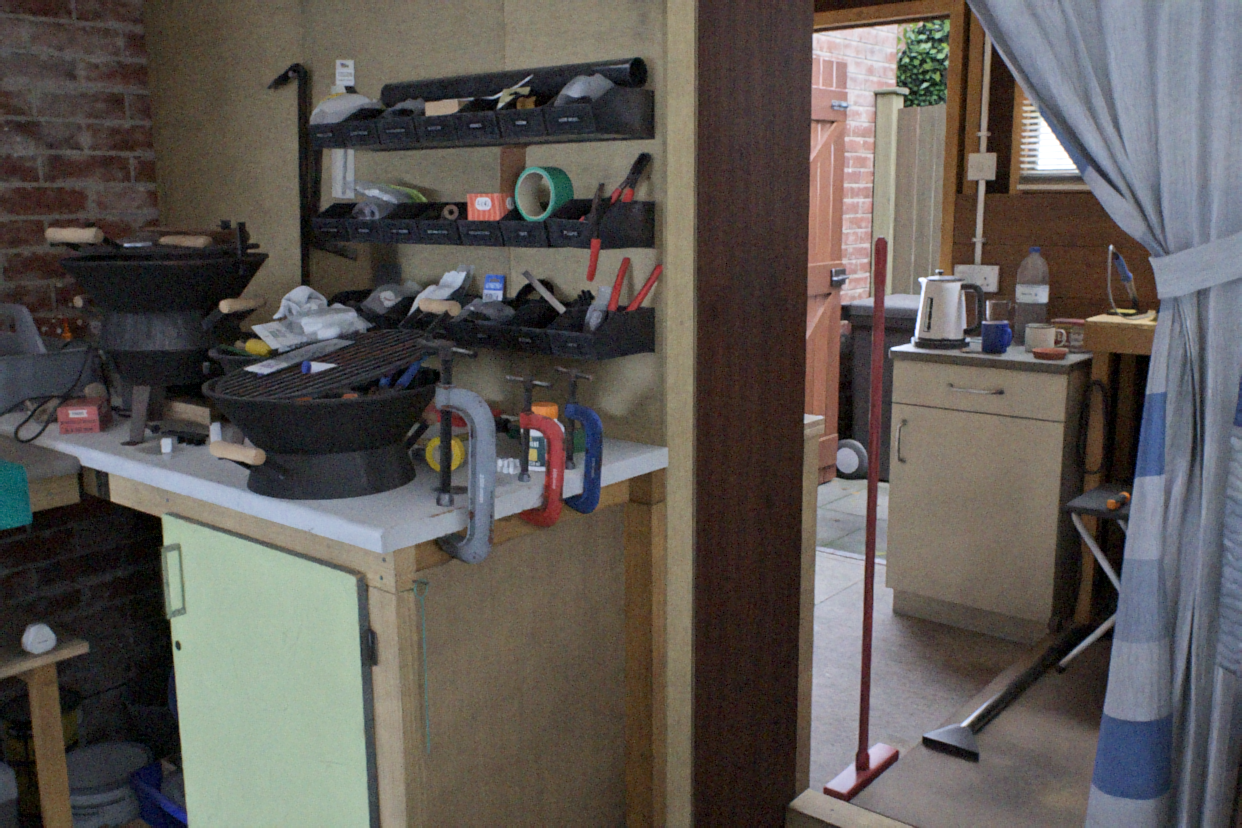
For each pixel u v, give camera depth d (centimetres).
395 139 206.0
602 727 201.4
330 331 186.6
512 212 192.8
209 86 267.1
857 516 499.2
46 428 216.6
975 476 353.5
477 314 199.1
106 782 239.8
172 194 284.3
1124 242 357.1
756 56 205.2
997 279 382.5
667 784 209.8
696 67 192.0
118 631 294.8
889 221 578.6
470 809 177.6
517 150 193.5
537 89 194.7
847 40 547.2
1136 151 184.0
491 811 181.4
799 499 235.5
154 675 284.2
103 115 276.4
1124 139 183.8
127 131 281.6
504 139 192.7
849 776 256.5
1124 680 190.3
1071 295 369.9
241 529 174.7
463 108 195.7
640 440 199.7
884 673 336.5
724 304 206.3
